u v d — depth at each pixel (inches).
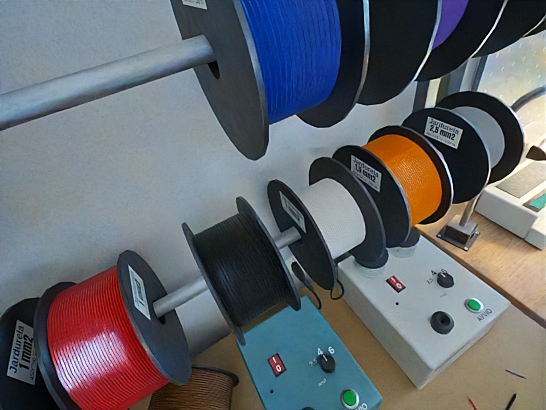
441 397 22.73
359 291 24.59
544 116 34.61
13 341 11.14
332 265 13.34
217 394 20.81
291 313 24.66
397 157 15.59
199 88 15.64
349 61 8.10
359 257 17.82
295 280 32.20
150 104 14.85
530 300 27.01
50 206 15.14
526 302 26.93
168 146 16.54
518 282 28.42
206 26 7.84
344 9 7.40
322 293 30.82
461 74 23.17
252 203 22.35
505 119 17.42
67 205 15.54
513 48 23.45
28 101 7.05
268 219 24.31
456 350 20.00
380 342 25.69
